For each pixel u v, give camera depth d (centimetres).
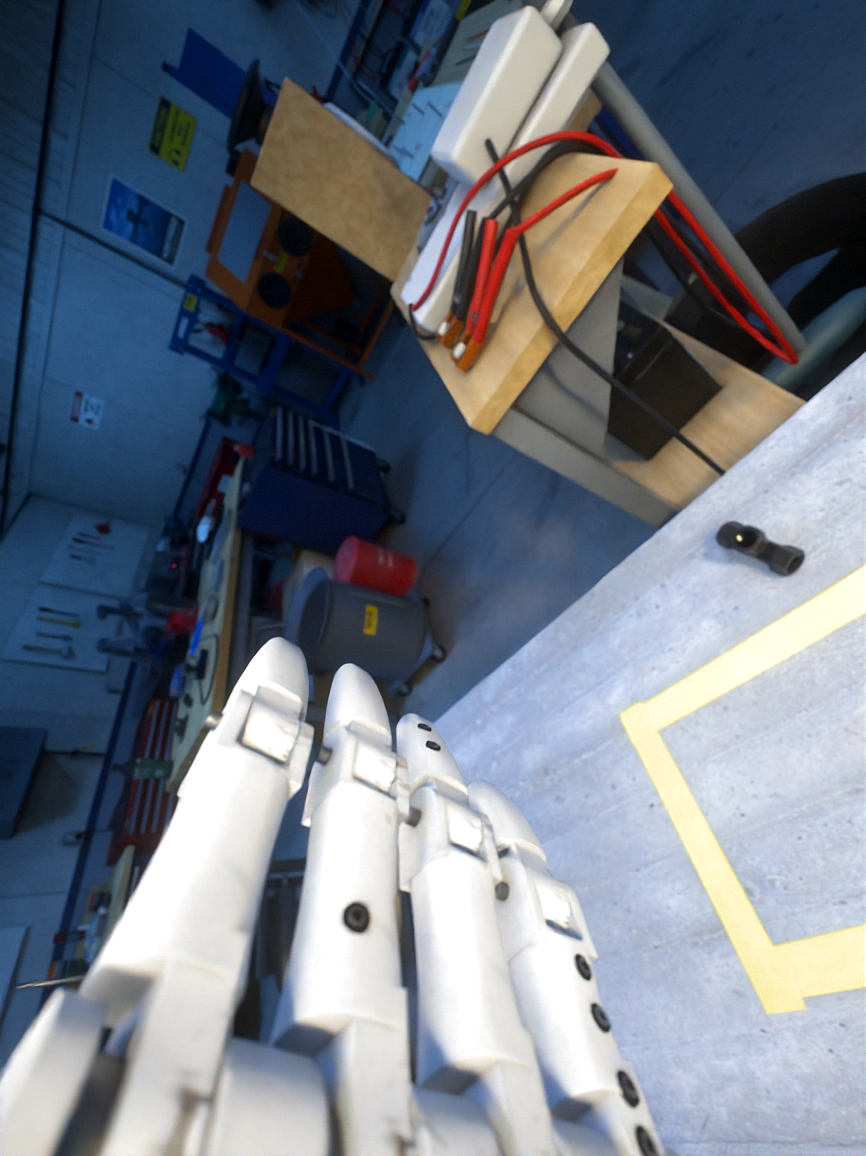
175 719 211.8
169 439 474.3
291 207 85.8
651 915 49.6
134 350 411.4
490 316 51.3
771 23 155.5
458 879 7.2
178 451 485.3
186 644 461.9
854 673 41.3
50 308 374.8
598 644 64.3
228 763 6.2
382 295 427.8
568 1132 5.0
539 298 45.2
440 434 275.5
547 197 52.0
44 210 335.3
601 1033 6.5
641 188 40.0
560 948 7.3
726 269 51.4
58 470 469.1
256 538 545.0
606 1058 6.2
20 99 295.6
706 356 84.9
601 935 53.3
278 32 301.7
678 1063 43.9
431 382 305.9
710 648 52.1
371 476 282.4
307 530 263.7
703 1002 43.7
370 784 8.0
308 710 203.1
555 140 48.8
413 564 255.8
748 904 43.0
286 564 479.9
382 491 276.6
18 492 475.9
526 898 7.9
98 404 434.9
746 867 43.9
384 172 85.4
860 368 47.2
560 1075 6.0
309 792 8.0
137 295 383.9
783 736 44.4
